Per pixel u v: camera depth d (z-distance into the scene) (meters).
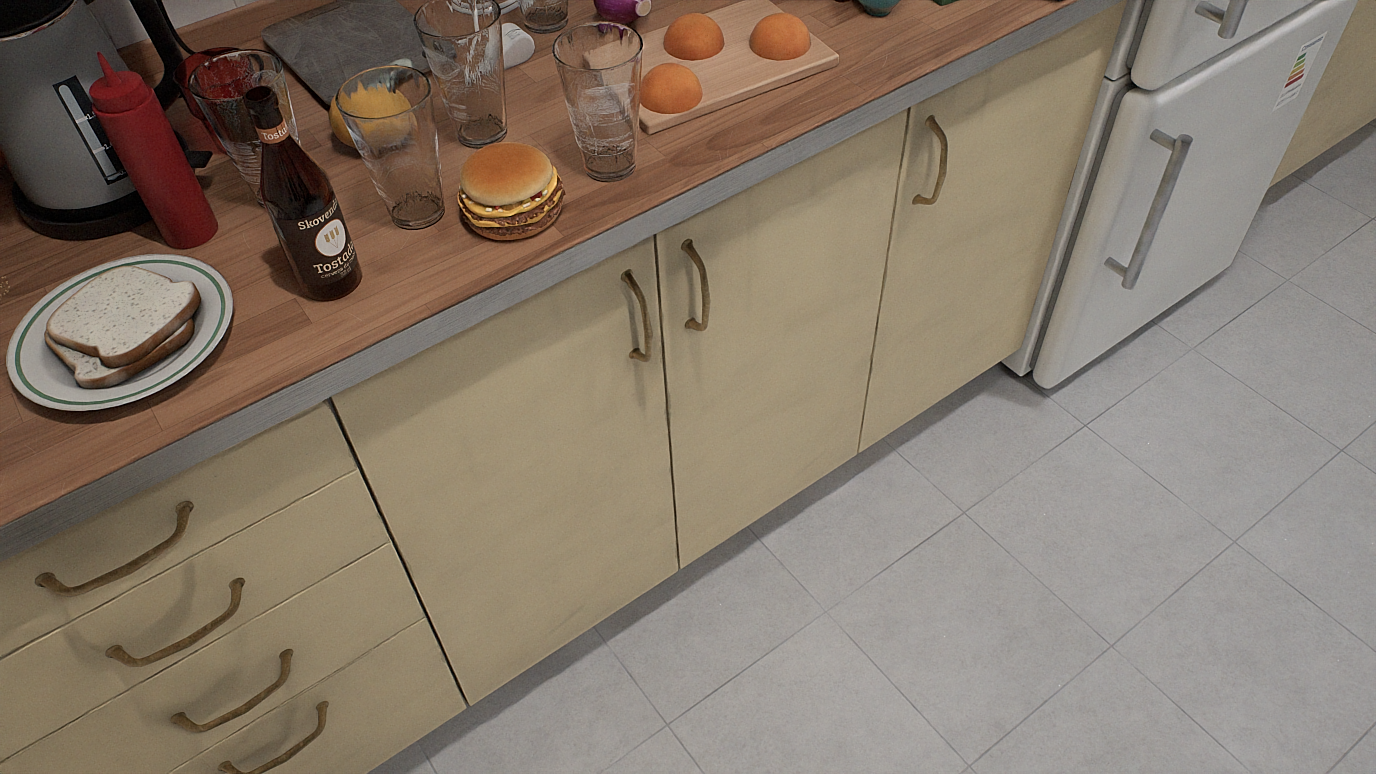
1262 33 1.636
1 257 1.062
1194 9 1.425
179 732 1.181
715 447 1.517
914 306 1.623
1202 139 1.712
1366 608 1.738
